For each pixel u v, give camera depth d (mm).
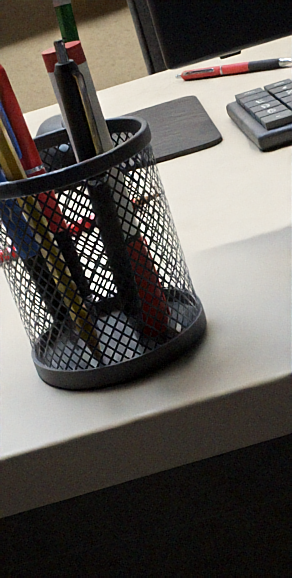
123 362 448
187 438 425
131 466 428
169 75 1084
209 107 895
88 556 477
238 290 511
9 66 2110
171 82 1046
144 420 421
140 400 433
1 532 469
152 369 452
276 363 429
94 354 469
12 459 423
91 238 653
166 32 553
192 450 427
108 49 2114
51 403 454
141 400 433
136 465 428
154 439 424
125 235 460
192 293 494
